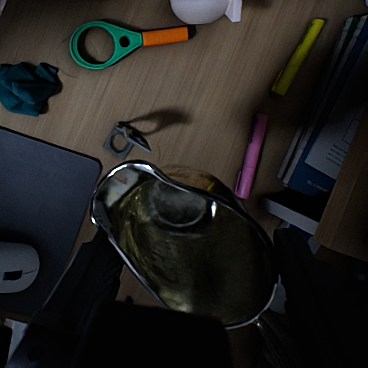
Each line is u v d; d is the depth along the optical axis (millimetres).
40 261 344
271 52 373
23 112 329
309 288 96
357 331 80
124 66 349
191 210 204
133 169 135
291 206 379
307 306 91
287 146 382
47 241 344
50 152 339
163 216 210
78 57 331
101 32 344
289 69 364
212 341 56
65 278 124
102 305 70
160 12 352
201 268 177
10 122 336
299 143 365
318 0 378
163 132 360
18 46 333
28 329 92
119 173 138
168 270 177
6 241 338
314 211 392
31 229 341
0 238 337
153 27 351
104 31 344
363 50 353
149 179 143
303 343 100
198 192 128
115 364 55
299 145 359
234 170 374
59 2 336
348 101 353
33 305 346
